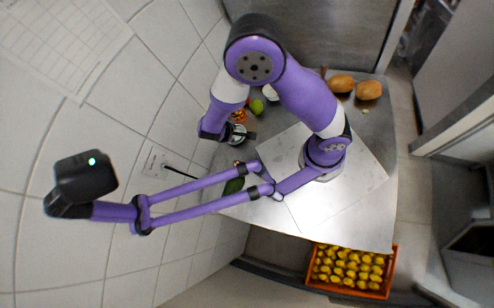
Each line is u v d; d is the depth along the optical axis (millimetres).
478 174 804
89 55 182
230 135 432
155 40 303
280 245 1222
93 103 216
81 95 190
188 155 514
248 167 239
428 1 752
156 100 357
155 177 386
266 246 1250
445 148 840
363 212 410
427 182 1001
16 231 96
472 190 797
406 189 1055
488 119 427
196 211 219
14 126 97
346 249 898
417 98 1113
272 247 1233
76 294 172
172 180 459
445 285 646
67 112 174
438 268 729
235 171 239
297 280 899
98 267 235
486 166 663
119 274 284
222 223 829
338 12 390
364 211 410
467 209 774
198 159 569
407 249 893
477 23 322
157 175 392
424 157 1074
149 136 360
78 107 191
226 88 172
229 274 841
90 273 214
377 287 734
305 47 573
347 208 429
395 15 318
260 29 109
